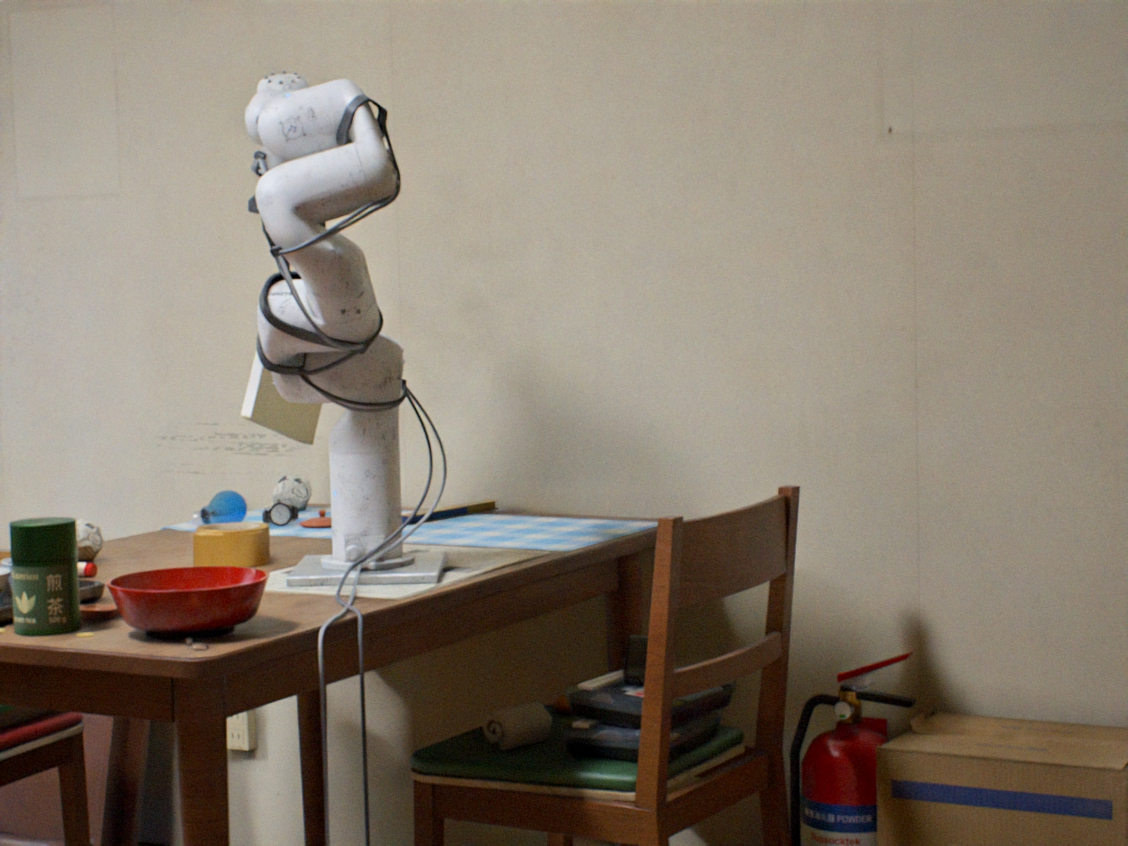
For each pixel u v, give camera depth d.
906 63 3.270
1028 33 3.178
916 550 3.331
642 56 3.480
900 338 3.313
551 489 3.631
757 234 3.412
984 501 3.272
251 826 4.000
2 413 4.204
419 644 2.920
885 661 3.251
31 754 3.409
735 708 3.503
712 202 3.444
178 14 3.917
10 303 4.170
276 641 2.529
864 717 3.392
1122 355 3.153
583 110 3.540
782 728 3.235
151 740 4.096
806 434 3.401
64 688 2.621
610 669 3.446
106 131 4.020
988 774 3.039
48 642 2.545
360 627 2.647
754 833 3.506
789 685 3.453
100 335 4.069
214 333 3.941
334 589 2.862
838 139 3.333
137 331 4.026
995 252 3.230
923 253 3.284
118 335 4.049
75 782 3.504
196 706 2.506
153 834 4.114
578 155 3.551
